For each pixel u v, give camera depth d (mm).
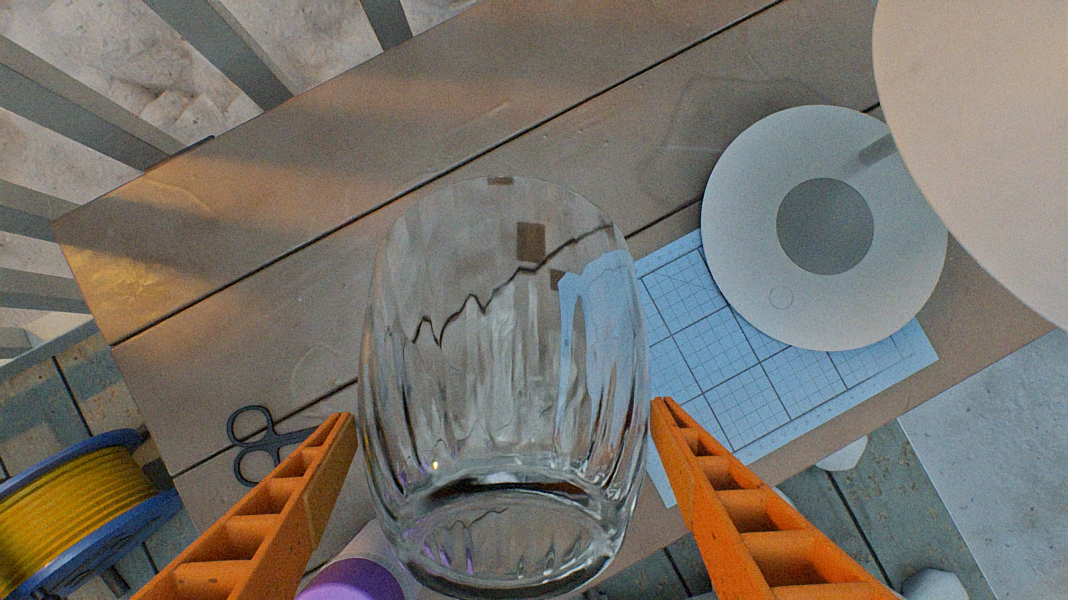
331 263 489
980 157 195
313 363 483
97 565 835
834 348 469
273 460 478
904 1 222
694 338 484
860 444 934
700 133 499
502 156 496
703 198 497
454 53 502
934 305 492
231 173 493
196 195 491
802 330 470
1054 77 177
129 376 481
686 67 503
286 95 582
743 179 478
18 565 713
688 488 120
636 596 976
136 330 484
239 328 484
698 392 482
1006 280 202
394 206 492
